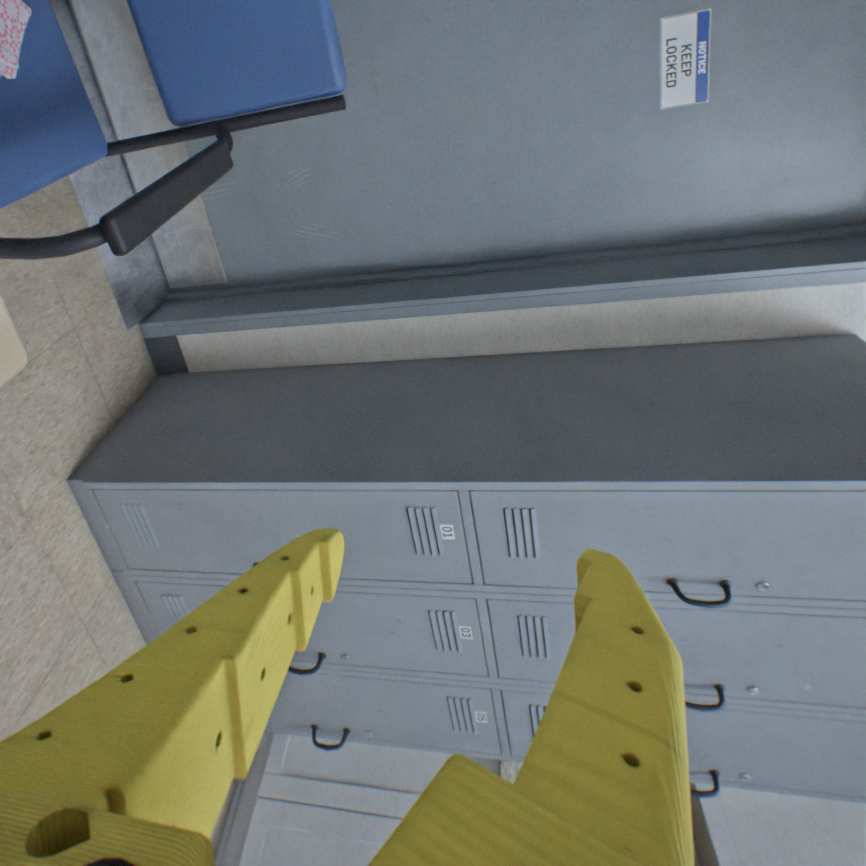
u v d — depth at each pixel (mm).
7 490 1093
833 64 1144
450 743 1324
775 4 1124
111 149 836
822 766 1113
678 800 50
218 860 1608
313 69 772
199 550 1227
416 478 1039
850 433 944
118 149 835
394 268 1514
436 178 1396
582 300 1268
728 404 1062
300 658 1309
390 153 1394
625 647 68
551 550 1031
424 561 1106
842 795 1135
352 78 1341
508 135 1322
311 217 1503
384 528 1092
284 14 744
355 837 1536
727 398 1078
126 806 51
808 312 1193
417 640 1203
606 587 80
